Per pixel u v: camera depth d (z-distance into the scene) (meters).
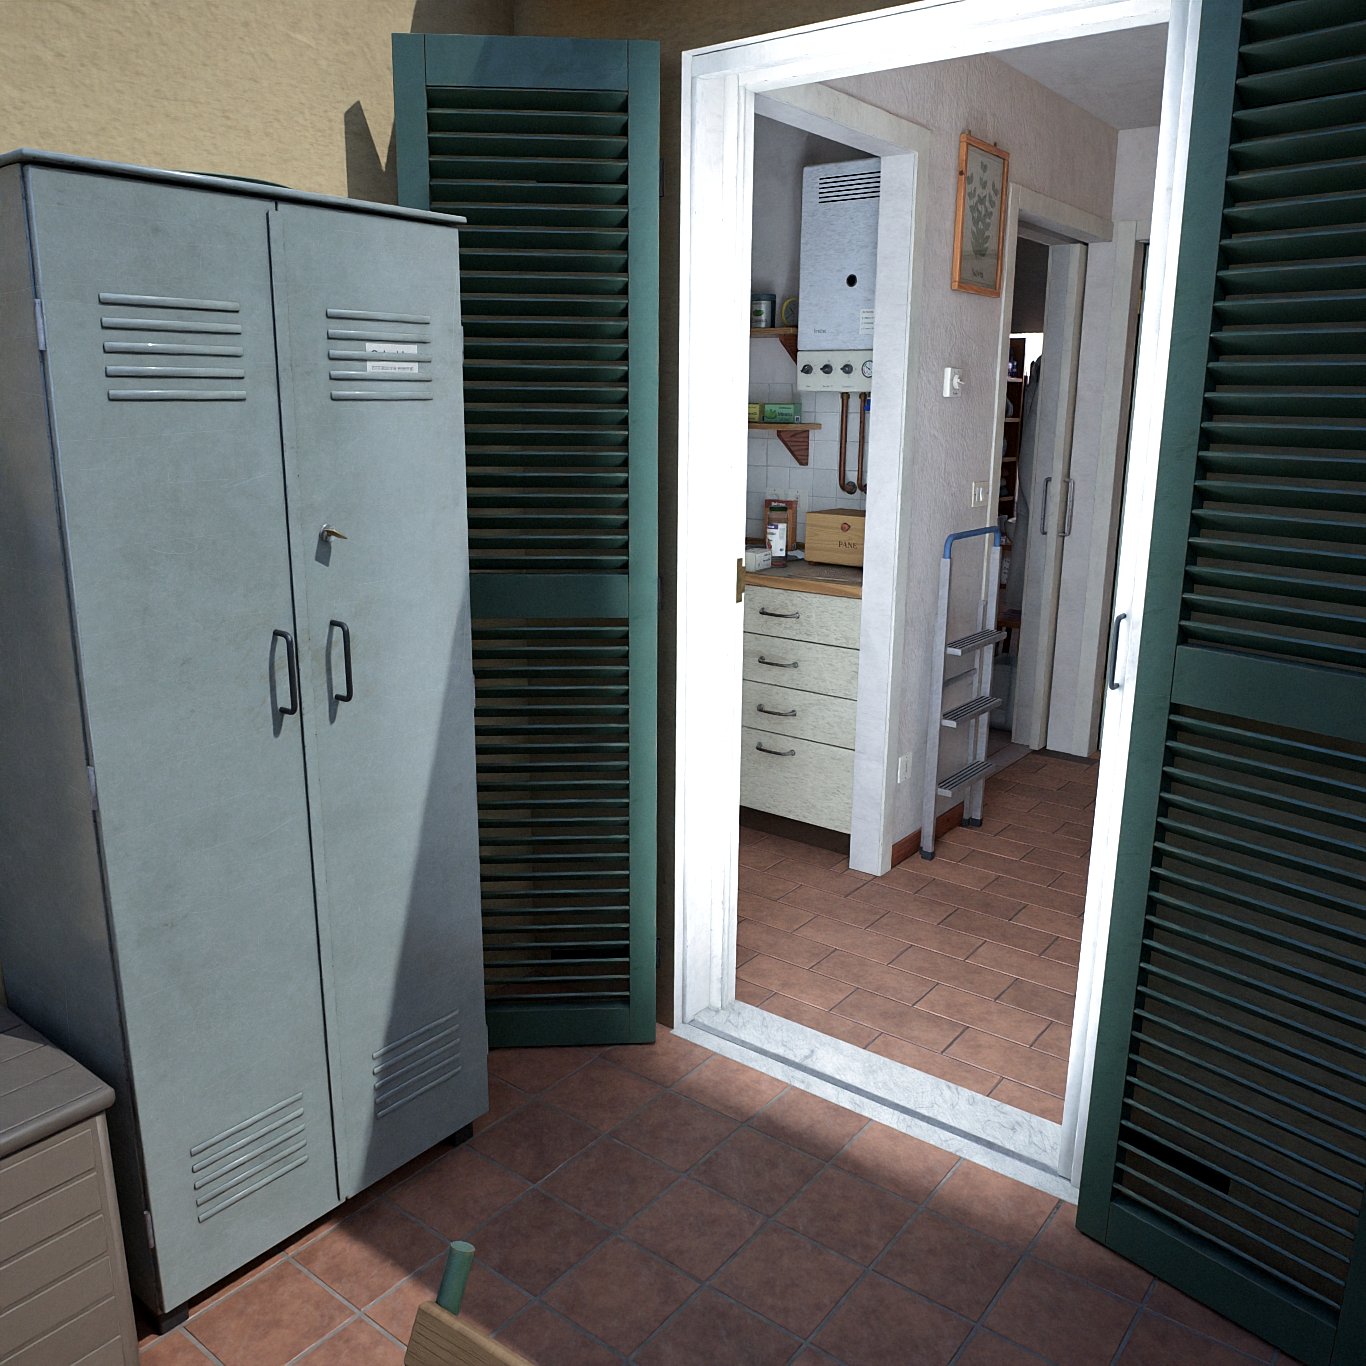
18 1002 1.860
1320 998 1.792
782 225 4.034
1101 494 4.544
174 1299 1.740
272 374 1.640
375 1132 2.019
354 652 1.829
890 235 3.162
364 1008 1.957
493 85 2.118
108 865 1.557
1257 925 1.832
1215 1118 1.795
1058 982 2.924
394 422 1.822
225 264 1.558
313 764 1.792
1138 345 4.466
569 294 2.476
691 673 2.505
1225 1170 1.796
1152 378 1.814
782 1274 1.931
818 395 4.064
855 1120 2.351
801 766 3.698
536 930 2.541
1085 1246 1.998
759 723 3.770
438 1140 2.148
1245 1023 1.871
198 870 1.667
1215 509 1.759
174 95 1.892
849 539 3.734
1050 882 3.535
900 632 3.419
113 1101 1.585
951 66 3.169
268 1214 1.859
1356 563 1.530
